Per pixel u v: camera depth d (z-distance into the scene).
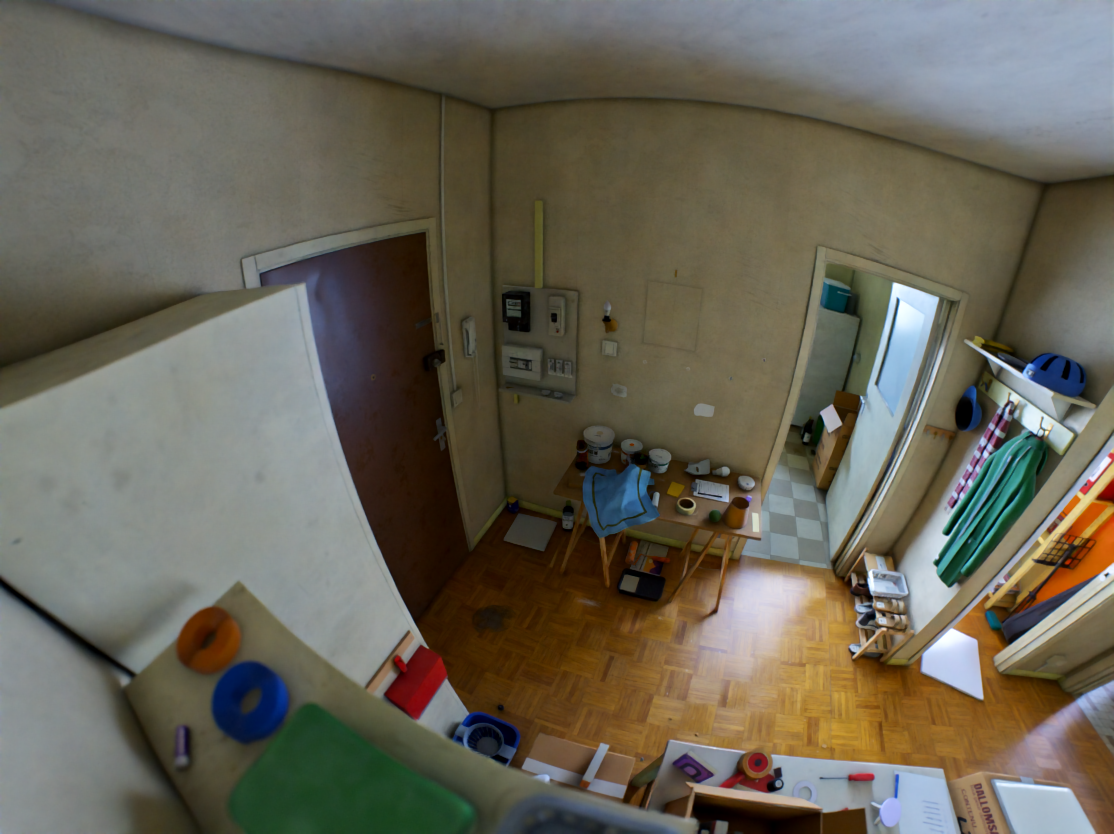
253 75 0.605
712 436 2.203
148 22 0.338
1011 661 1.205
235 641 0.337
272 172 0.808
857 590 1.953
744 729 1.450
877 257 1.387
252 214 0.802
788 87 0.951
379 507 1.689
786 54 0.714
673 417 2.242
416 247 1.574
